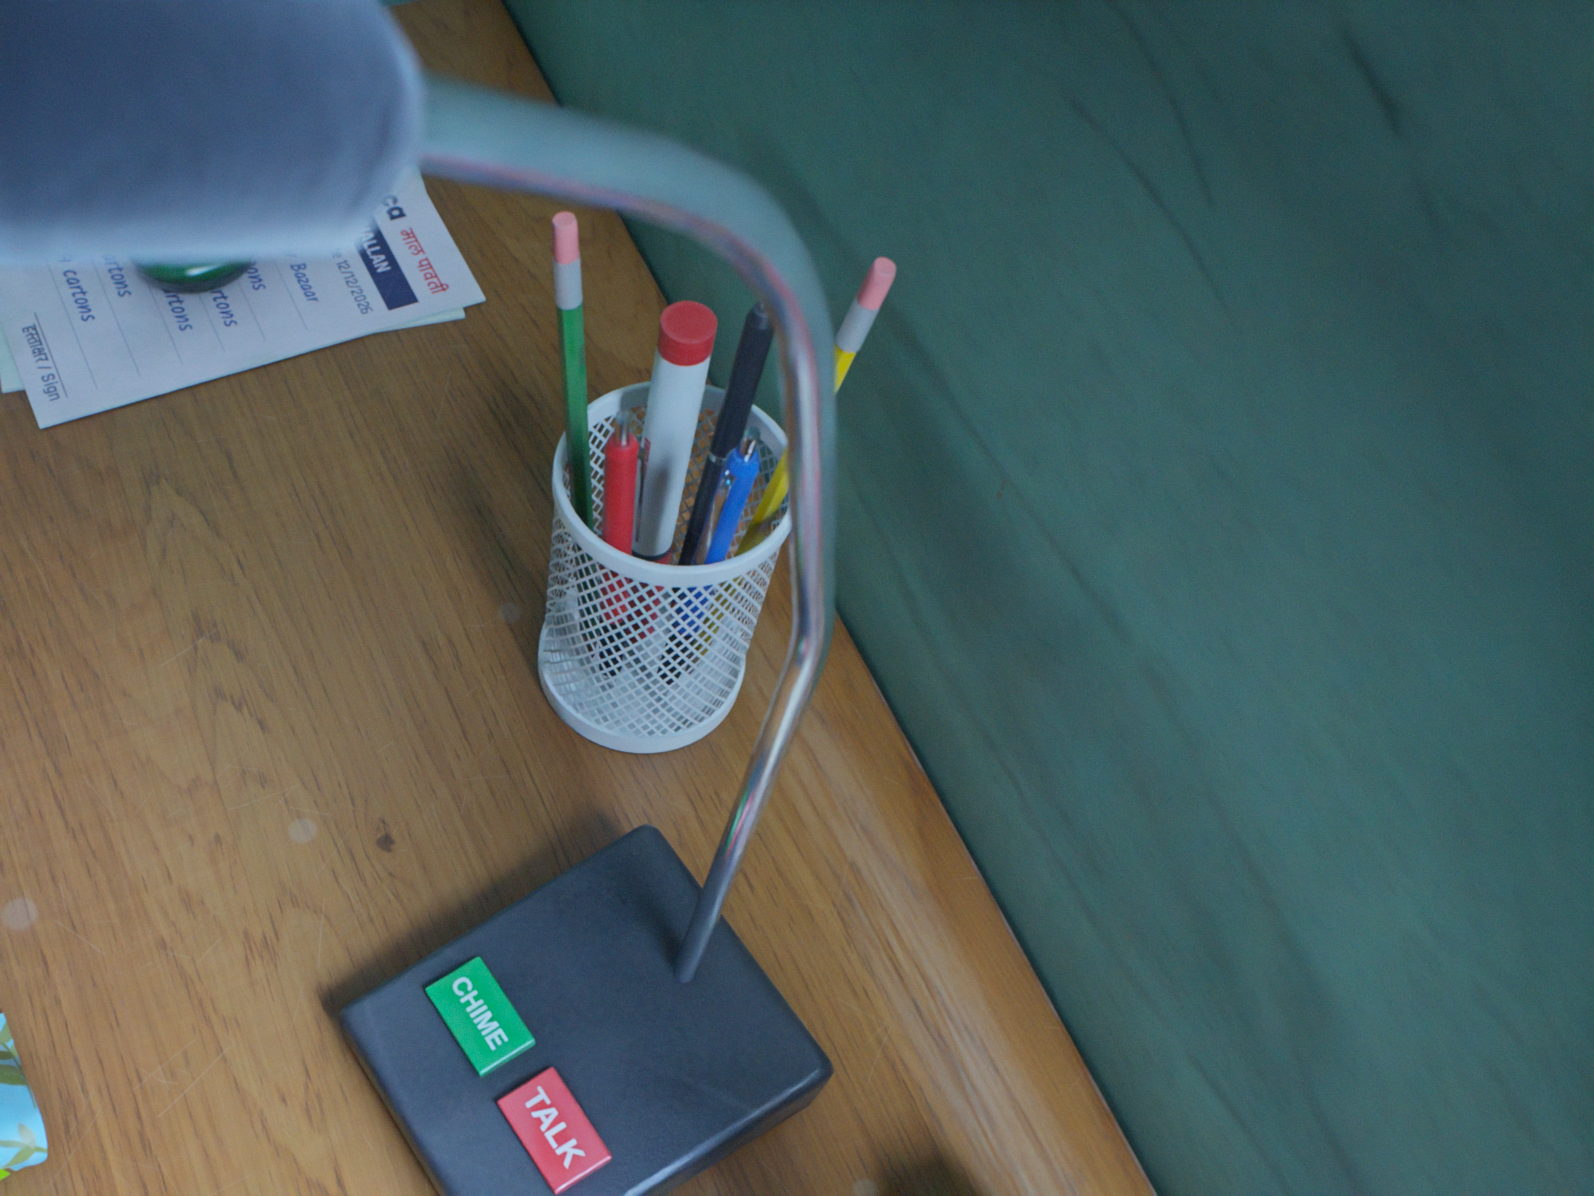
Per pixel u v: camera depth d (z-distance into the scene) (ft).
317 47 0.319
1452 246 0.792
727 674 1.481
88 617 1.629
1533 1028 0.902
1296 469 0.947
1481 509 0.825
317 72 0.321
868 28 1.255
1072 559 1.209
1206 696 1.101
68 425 1.745
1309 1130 1.142
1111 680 1.209
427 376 1.787
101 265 1.846
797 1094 1.284
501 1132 1.295
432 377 1.786
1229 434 0.994
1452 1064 0.976
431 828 1.524
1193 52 0.922
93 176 0.304
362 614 1.636
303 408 1.762
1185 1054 1.274
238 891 1.490
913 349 1.344
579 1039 1.316
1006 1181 1.376
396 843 1.516
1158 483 1.079
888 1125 1.397
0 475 1.711
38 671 1.598
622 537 1.271
